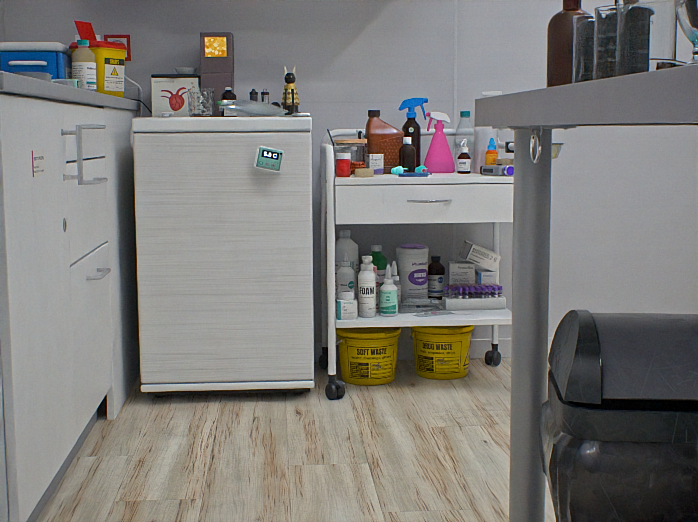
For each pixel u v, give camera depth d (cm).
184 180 298.8
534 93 136.4
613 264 366.8
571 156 360.9
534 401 170.2
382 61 352.3
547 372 171.8
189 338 304.6
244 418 292.6
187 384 306.4
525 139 165.3
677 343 141.7
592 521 140.3
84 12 343.5
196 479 241.5
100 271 266.5
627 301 368.8
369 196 306.3
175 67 347.8
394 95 354.0
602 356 141.1
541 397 170.6
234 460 255.3
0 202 175.6
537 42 355.2
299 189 301.4
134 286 337.2
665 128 362.0
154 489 234.9
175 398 315.0
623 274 367.5
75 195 239.1
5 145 176.8
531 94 138.0
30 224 194.1
